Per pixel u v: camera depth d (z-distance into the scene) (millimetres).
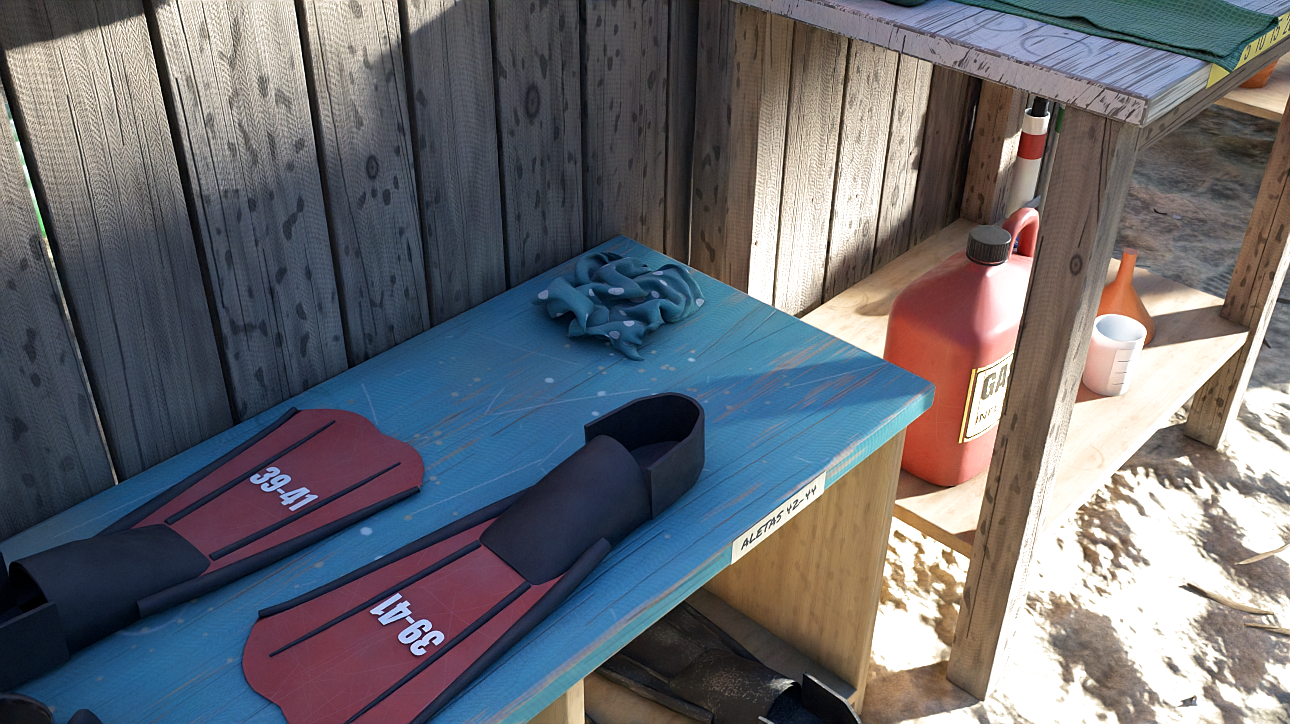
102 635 951
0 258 962
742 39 1406
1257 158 2852
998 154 2026
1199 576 1742
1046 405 1303
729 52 1409
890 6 1274
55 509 1085
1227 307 1861
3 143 929
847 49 1719
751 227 1570
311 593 991
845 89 1749
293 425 1176
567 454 1152
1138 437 1633
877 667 1598
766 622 1562
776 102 1632
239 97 1056
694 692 1453
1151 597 1708
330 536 1059
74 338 2201
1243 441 1988
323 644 954
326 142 1140
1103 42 1196
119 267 1036
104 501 1092
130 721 898
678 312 1322
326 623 968
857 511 1364
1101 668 1608
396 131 1194
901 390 1239
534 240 1399
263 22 1045
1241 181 2747
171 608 989
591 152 1406
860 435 1180
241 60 1044
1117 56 1166
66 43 931
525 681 932
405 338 1312
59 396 1045
